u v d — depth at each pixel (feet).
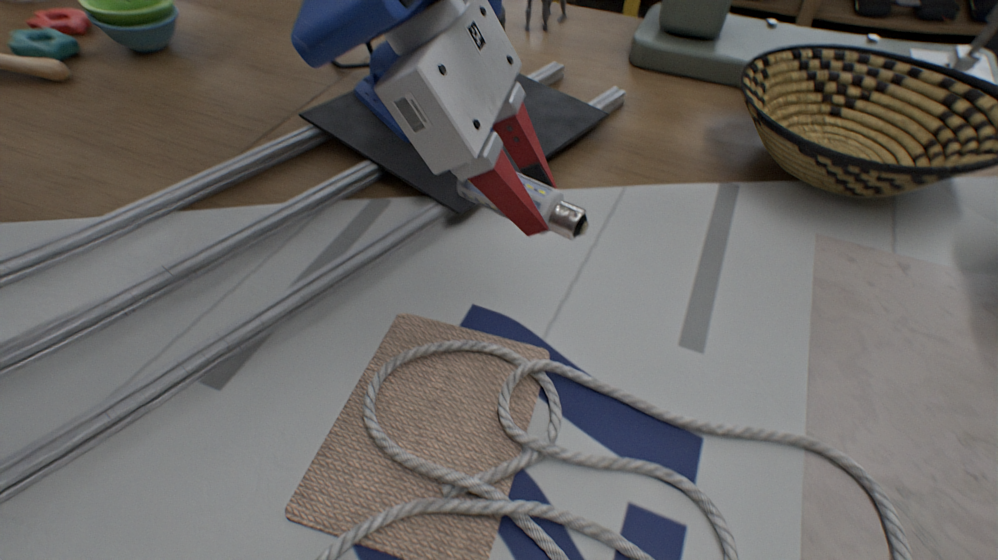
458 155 1.158
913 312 1.966
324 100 2.823
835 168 2.145
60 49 2.933
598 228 2.220
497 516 1.434
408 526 1.411
